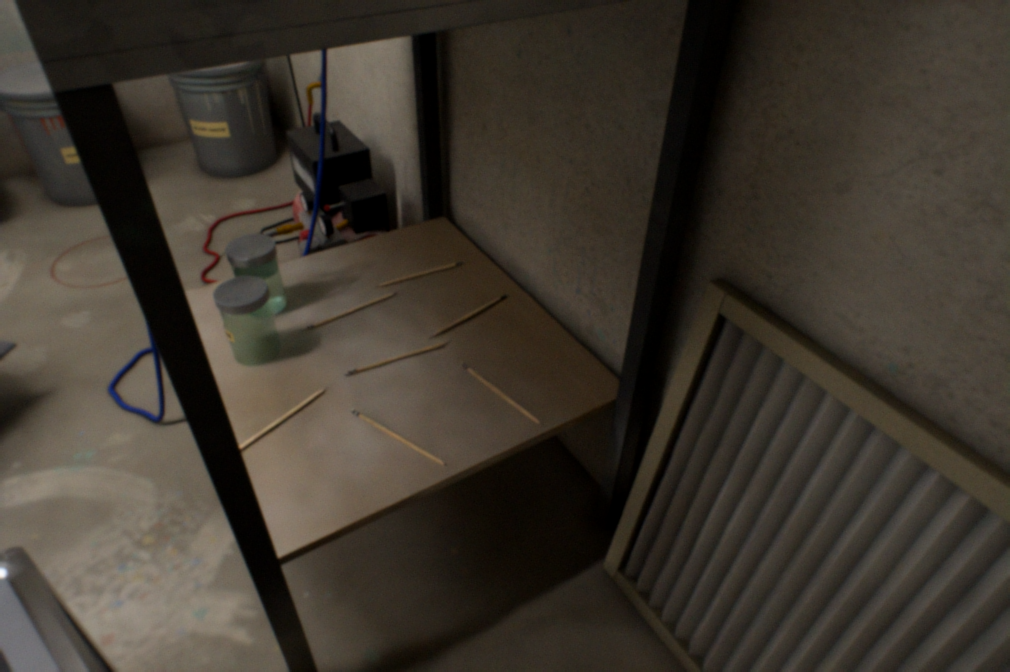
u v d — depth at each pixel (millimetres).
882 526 753
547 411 1064
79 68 428
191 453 1390
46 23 407
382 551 1226
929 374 672
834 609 817
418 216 1707
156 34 440
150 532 1247
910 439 685
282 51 488
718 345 875
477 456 992
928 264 637
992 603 660
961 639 696
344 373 1121
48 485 1322
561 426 1046
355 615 1133
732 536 932
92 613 1127
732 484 910
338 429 1027
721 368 894
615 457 1148
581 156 1043
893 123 621
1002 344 604
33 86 1934
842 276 720
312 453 991
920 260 642
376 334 1200
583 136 1022
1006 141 549
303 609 1139
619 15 874
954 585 688
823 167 697
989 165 565
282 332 1199
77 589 1159
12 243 1974
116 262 1910
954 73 565
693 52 722
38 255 1929
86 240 1994
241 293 1069
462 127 1346
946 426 675
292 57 2191
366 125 1812
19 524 1254
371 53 1619
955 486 676
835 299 737
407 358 1153
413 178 1652
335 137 1618
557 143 1086
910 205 633
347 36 506
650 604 1118
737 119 769
